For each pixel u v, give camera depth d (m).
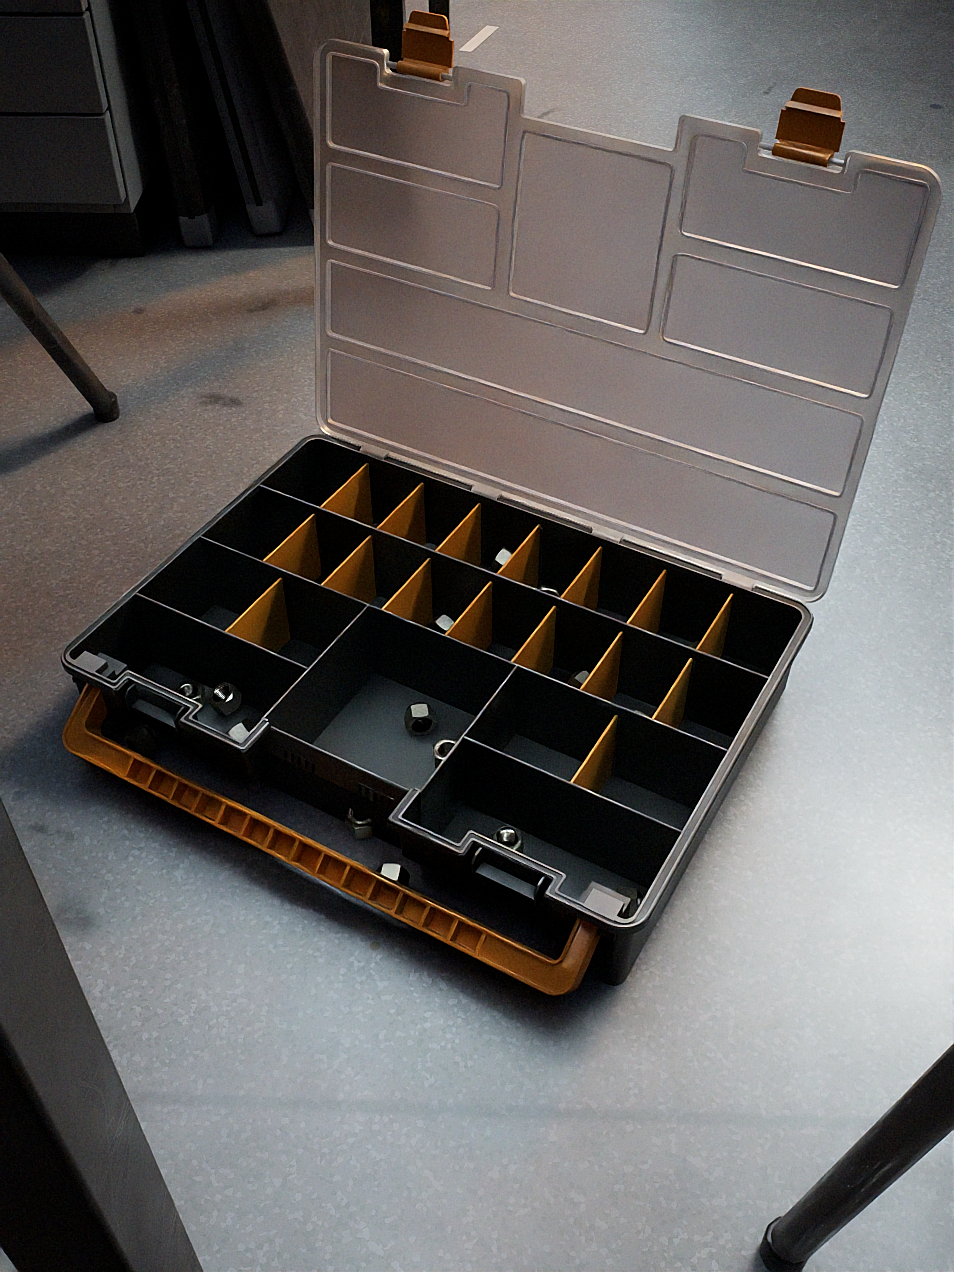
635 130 1.614
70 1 1.135
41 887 0.791
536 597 0.890
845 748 0.872
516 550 0.925
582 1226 0.643
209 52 1.269
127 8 1.262
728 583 0.890
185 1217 0.647
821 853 0.809
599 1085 0.697
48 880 0.795
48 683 0.918
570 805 0.775
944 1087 0.453
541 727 0.861
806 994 0.737
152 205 1.402
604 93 1.701
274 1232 0.641
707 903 0.782
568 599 0.902
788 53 1.807
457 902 0.783
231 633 0.871
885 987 0.740
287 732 0.835
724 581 0.892
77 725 0.839
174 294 1.319
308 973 0.748
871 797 0.841
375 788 0.776
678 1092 0.694
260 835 0.792
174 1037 0.718
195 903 0.783
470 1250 0.635
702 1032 0.720
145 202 1.376
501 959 0.720
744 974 0.746
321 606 0.904
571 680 0.894
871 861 0.804
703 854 0.808
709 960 0.753
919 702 0.902
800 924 0.771
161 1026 0.723
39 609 0.974
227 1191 0.656
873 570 1.004
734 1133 0.678
